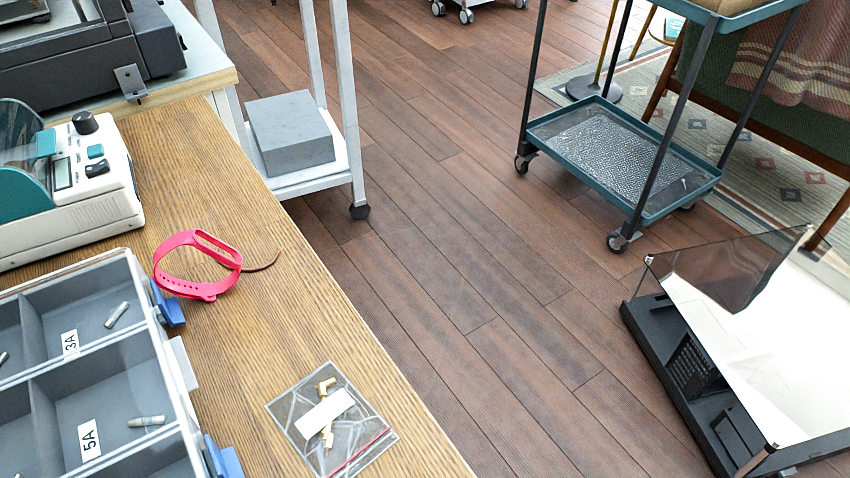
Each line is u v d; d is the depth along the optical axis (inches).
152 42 26.35
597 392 54.29
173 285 17.34
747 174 78.26
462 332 59.36
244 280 18.79
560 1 121.33
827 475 48.17
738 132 62.75
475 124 87.05
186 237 16.20
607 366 56.37
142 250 19.76
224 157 23.63
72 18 26.87
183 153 23.84
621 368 56.19
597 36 109.23
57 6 27.97
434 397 53.97
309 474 14.17
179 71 28.93
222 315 17.75
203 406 15.50
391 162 80.14
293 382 16.06
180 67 27.89
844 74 52.50
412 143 83.42
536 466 49.12
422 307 61.69
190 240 16.18
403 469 14.28
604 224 71.14
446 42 106.92
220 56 30.07
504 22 113.42
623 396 53.96
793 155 81.57
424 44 106.29
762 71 57.54
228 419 15.23
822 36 52.37
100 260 19.41
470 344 58.28
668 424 51.86
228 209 21.31
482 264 66.24
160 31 26.25
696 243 68.77
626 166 68.90
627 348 57.89
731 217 71.87
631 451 50.04
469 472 14.23
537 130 74.32
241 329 17.37
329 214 72.36
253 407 15.49
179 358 16.60
